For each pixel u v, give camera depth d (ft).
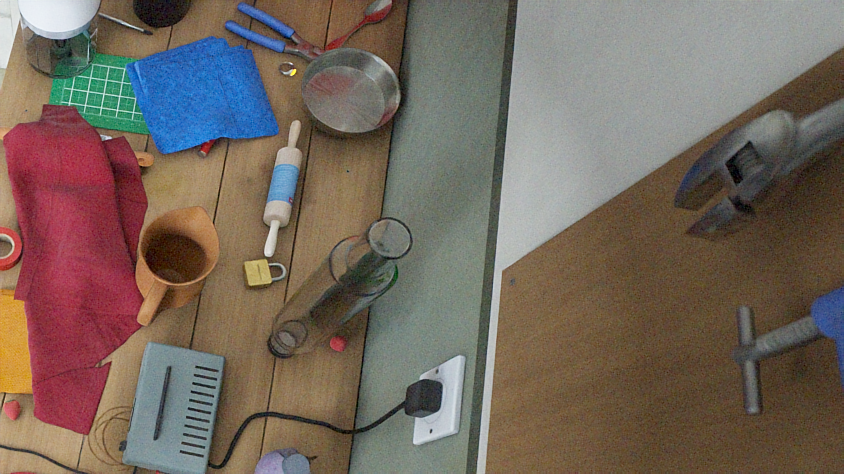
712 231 1.280
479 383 2.287
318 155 3.605
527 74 2.404
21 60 3.728
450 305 2.602
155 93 3.597
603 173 1.892
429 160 3.086
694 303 1.435
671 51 1.732
